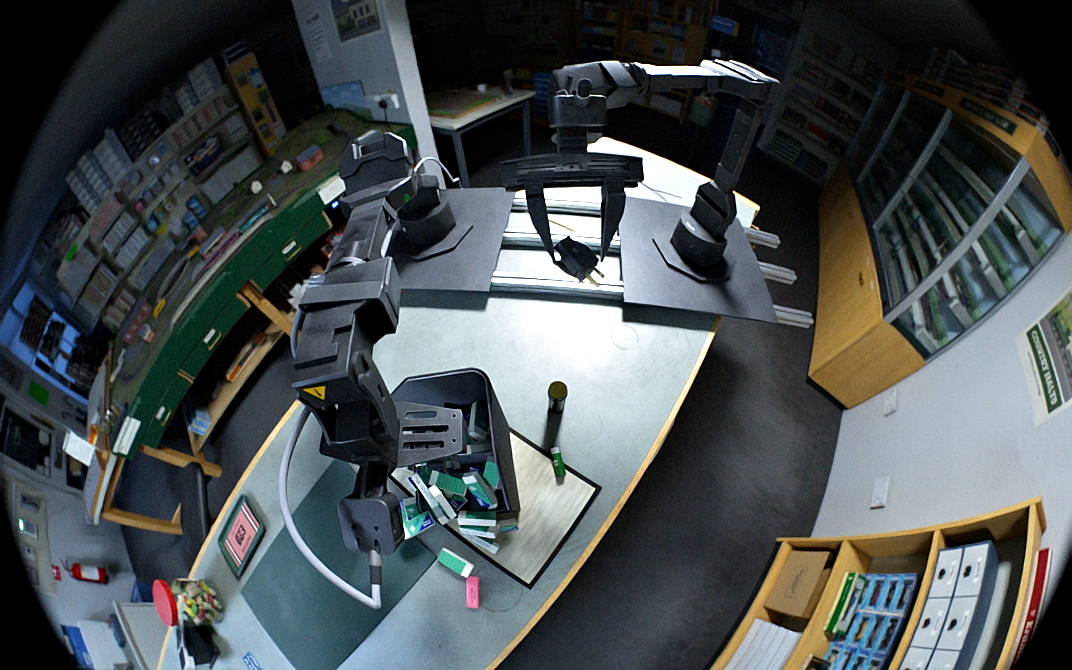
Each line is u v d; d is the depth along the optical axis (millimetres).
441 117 1448
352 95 1304
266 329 1511
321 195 1158
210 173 1653
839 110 1763
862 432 1162
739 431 1432
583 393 565
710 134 3089
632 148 990
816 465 1314
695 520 1248
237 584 352
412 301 662
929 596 228
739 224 746
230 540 391
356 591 168
